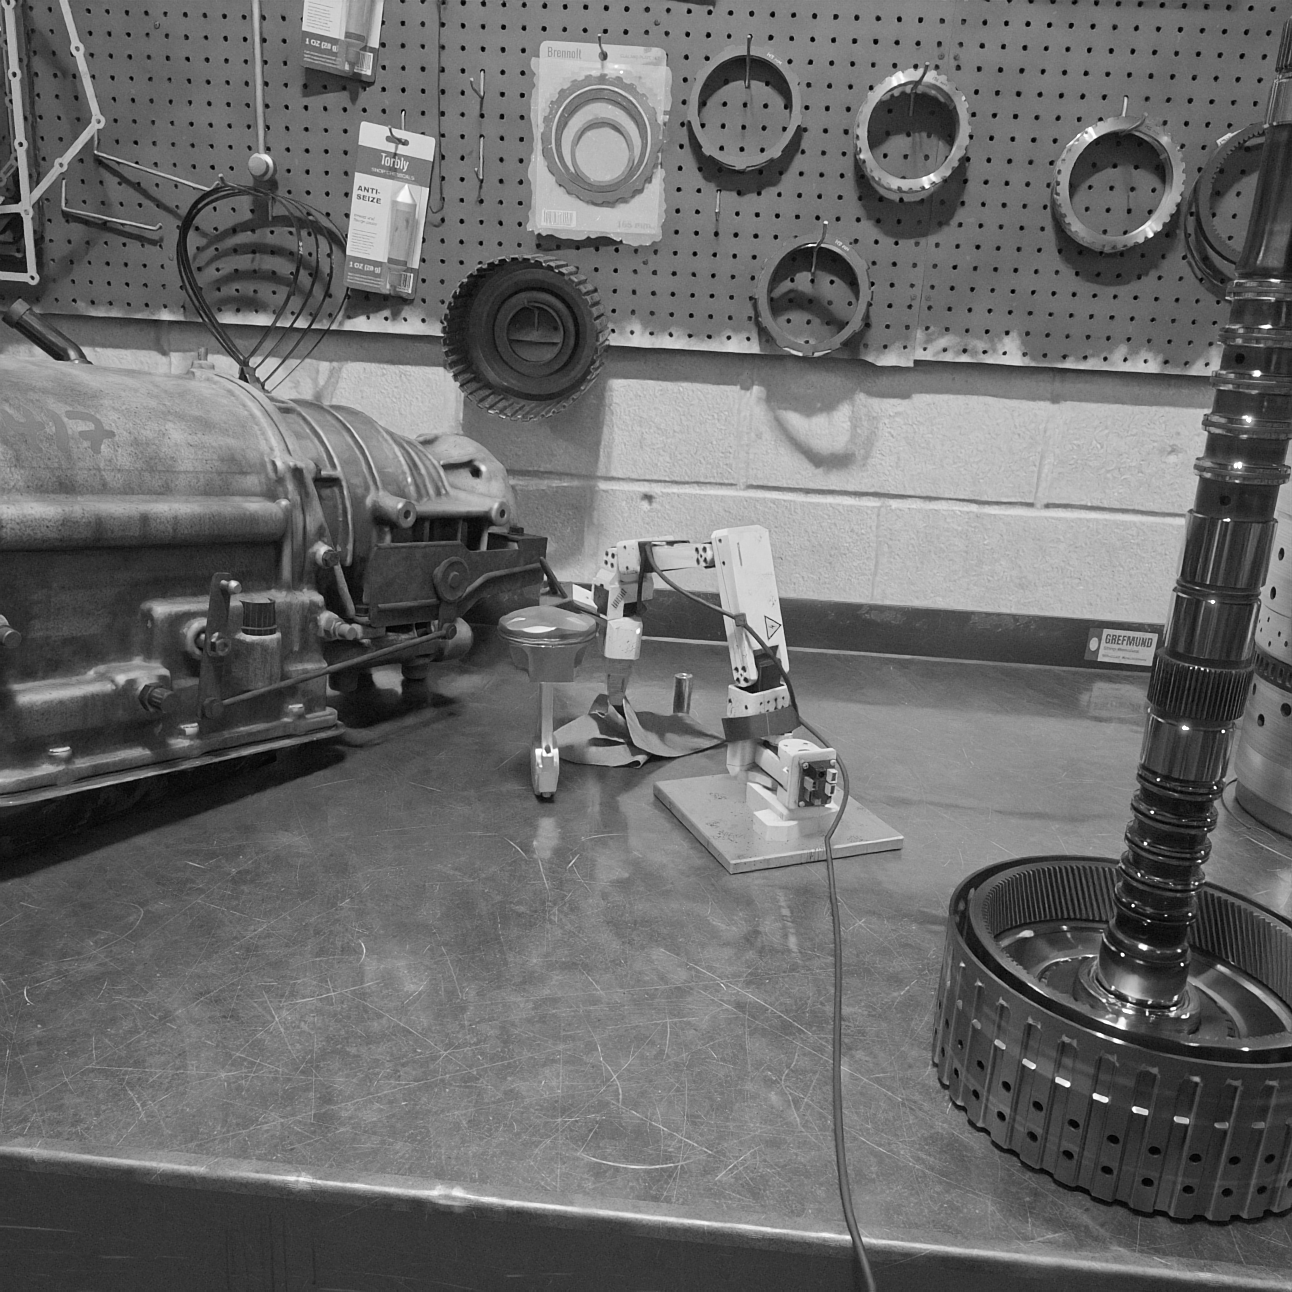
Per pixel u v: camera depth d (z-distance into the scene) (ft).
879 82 4.546
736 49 4.496
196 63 4.737
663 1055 2.351
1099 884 2.562
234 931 2.719
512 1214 1.944
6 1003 2.403
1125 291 4.685
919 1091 2.284
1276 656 3.516
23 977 2.495
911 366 4.839
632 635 3.788
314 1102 2.159
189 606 3.211
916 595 5.210
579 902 2.937
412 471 4.212
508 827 3.335
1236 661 2.018
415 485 4.161
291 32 4.674
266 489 3.472
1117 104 4.498
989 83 4.515
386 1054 2.307
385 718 4.144
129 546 3.049
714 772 3.818
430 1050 2.327
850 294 4.776
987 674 5.067
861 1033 2.460
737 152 4.660
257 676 3.366
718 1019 2.481
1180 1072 1.899
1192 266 4.638
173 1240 2.021
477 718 4.194
